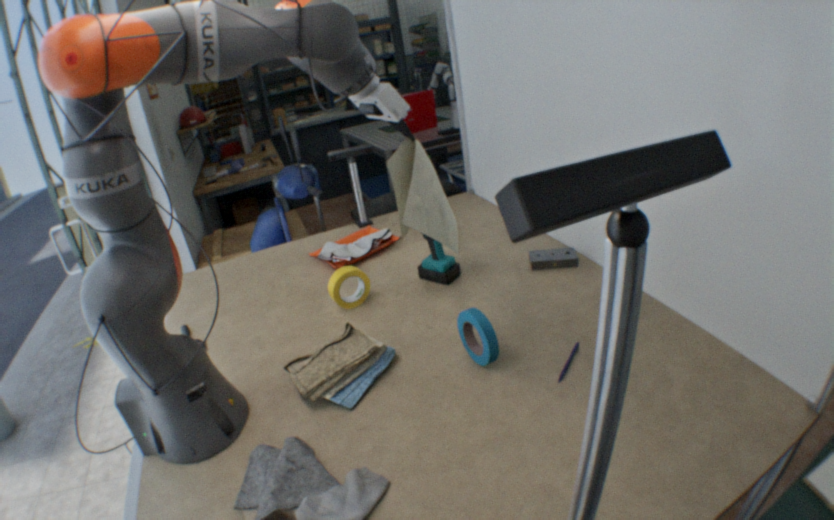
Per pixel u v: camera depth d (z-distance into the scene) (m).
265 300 1.391
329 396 0.919
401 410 0.895
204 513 0.713
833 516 0.426
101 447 1.975
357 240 1.657
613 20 0.913
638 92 0.924
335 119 4.377
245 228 2.918
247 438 0.877
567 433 0.764
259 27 0.627
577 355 0.943
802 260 0.635
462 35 1.604
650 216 1.010
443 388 0.933
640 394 0.803
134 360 0.722
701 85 0.754
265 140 4.415
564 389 0.863
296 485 0.731
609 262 0.266
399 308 1.235
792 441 0.594
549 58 1.187
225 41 0.622
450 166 2.464
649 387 0.813
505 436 0.788
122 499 1.672
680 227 0.925
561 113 1.223
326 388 0.920
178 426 0.809
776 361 0.729
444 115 4.125
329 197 4.882
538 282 1.233
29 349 2.970
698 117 0.788
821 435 1.293
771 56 0.582
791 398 0.674
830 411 1.368
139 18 0.541
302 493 0.721
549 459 0.722
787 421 0.634
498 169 1.681
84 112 0.612
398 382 0.972
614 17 0.906
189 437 0.817
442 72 3.531
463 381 0.941
